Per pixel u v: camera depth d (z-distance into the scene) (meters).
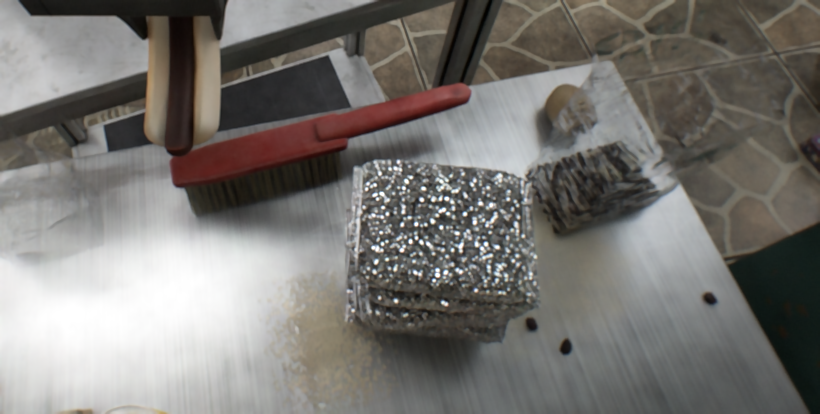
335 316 0.526
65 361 0.522
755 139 1.458
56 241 0.580
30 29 0.679
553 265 0.536
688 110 1.511
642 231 0.546
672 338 0.499
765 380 0.478
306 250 0.559
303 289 0.540
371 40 1.692
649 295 0.518
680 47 1.609
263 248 0.562
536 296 0.427
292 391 0.497
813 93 1.511
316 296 0.536
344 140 0.551
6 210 0.601
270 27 0.657
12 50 0.665
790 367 0.621
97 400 0.504
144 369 0.514
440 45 1.666
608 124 0.605
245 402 0.496
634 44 1.624
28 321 0.542
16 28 0.681
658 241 0.541
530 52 1.634
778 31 1.614
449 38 0.850
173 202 0.593
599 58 1.609
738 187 1.399
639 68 1.584
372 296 0.430
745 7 1.662
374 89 1.447
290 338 0.519
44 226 0.589
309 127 0.558
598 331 0.505
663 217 0.552
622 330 0.505
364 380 0.498
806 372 0.602
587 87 0.628
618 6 1.694
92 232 0.582
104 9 0.376
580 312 0.514
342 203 0.580
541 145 0.598
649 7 1.685
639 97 1.539
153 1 0.365
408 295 0.423
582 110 0.565
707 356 0.490
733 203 1.380
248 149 0.552
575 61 1.609
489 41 1.662
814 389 0.596
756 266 0.643
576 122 0.567
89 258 0.569
